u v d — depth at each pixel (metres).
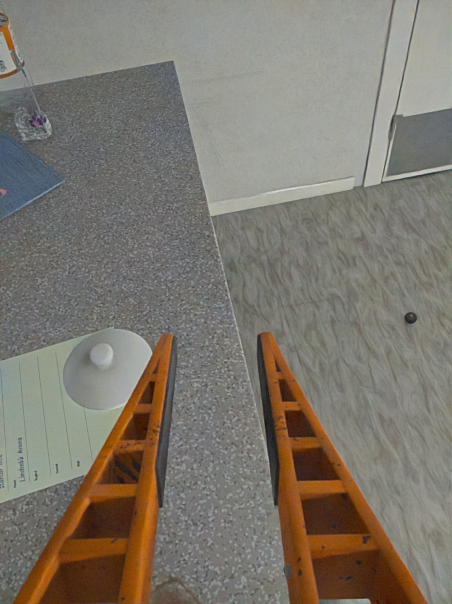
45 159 0.733
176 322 0.546
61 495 0.449
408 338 1.553
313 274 1.729
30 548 0.426
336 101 1.654
